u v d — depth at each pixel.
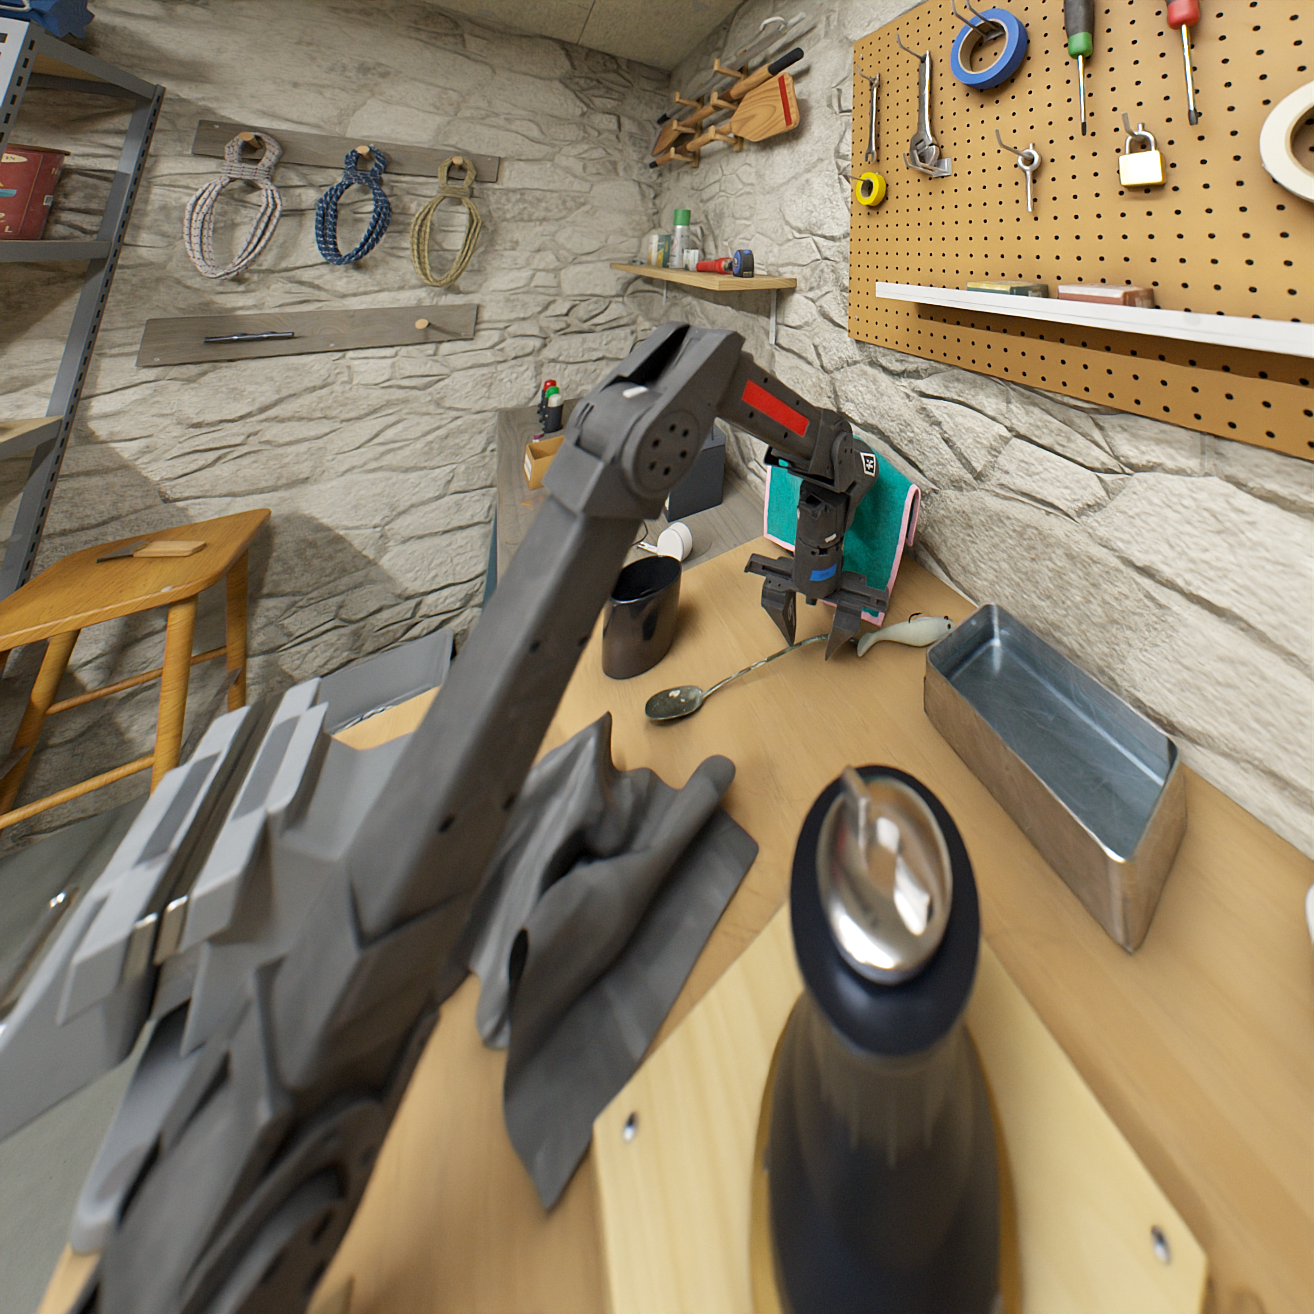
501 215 1.599
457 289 1.500
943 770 0.396
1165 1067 0.253
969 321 0.617
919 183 0.721
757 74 1.151
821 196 0.979
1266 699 0.373
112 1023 0.230
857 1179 0.183
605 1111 0.228
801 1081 0.208
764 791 0.378
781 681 0.474
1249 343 0.320
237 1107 0.156
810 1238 0.182
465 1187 0.217
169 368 1.123
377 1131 0.170
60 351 1.031
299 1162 0.154
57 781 0.979
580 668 0.484
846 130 0.934
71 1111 0.664
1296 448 0.360
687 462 0.295
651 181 1.962
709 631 0.534
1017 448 0.566
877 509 0.576
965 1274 0.178
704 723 0.431
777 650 0.511
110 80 1.003
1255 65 0.408
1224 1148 0.230
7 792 0.906
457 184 1.528
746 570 0.500
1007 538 0.563
